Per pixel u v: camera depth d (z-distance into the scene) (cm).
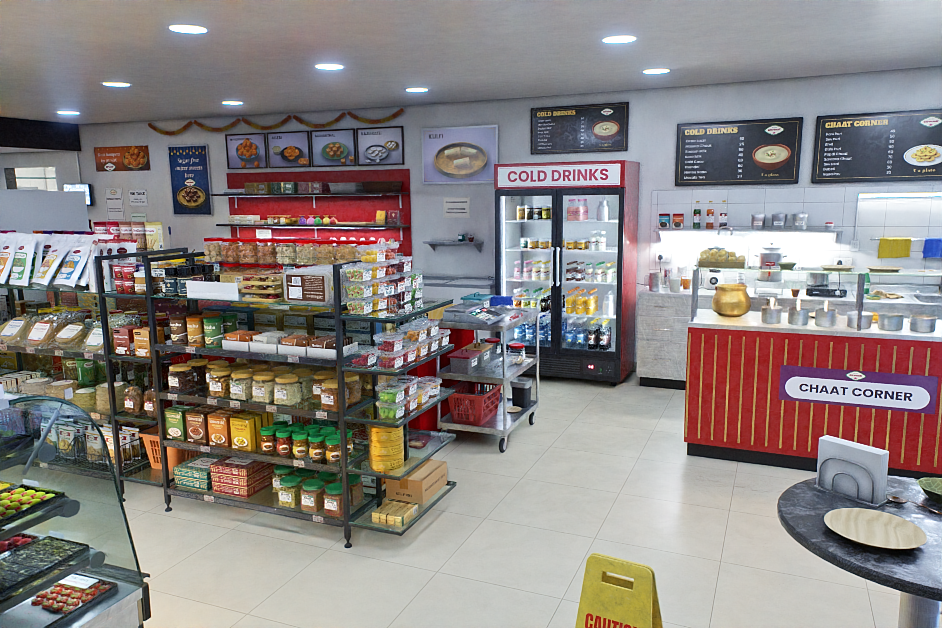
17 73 545.4
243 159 844.9
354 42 435.2
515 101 707.9
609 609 227.2
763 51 489.3
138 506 419.8
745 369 458.6
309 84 602.4
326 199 809.0
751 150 630.1
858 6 373.3
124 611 233.4
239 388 378.8
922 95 579.7
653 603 229.5
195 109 777.4
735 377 461.7
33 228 627.9
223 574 343.5
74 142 934.7
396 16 371.9
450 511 405.3
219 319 382.9
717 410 469.5
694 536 373.7
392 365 342.4
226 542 374.5
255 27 394.3
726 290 481.6
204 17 371.9
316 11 360.4
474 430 496.3
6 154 997.5
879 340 427.0
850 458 179.0
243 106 752.5
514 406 541.1
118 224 456.5
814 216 621.5
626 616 224.6
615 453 490.3
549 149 701.1
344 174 794.7
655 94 656.4
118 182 927.9
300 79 575.4
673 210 665.5
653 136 662.8
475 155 730.9
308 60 493.1
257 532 384.6
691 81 619.6
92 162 939.4
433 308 370.7
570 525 386.8
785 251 634.6
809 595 320.4
